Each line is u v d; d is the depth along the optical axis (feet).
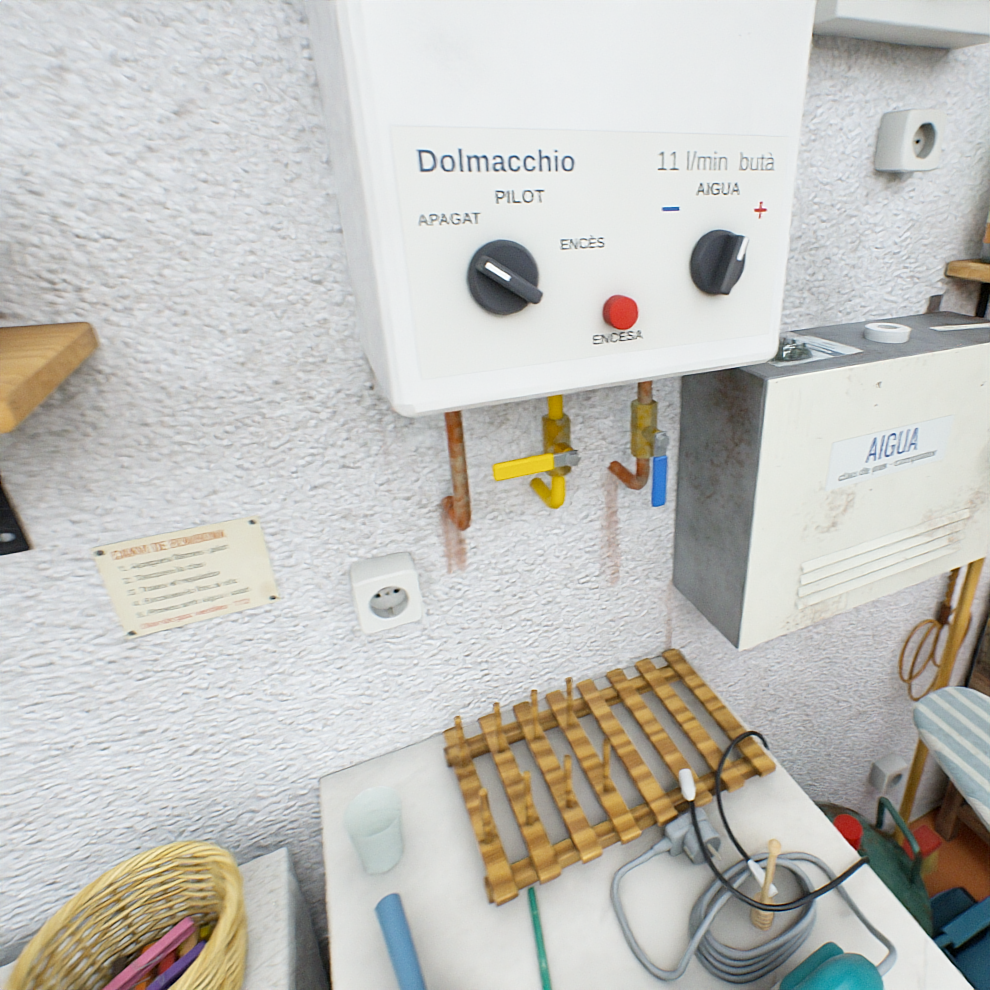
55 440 1.661
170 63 1.489
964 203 2.824
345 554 2.136
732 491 2.305
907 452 2.472
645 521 2.684
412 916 1.956
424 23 1.127
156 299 1.643
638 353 1.584
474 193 1.270
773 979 1.804
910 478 2.547
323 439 1.963
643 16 1.288
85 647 1.882
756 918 1.908
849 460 2.331
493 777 2.404
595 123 1.326
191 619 1.974
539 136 1.284
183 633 1.992
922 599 3.953
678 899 1.998
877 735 4.368
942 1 2.100
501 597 2.494
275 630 2.123
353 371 1.928
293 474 1.961
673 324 1.596
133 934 1.875
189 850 1.863
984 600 4.335
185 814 2.230
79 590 1.816
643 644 2.962
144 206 1.560
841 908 1.975
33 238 1.497
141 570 1.857
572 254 1.410
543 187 1.326
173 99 1.511
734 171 1.512
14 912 2.094
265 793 2.344
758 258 1.637
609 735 2.472
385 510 2.140
